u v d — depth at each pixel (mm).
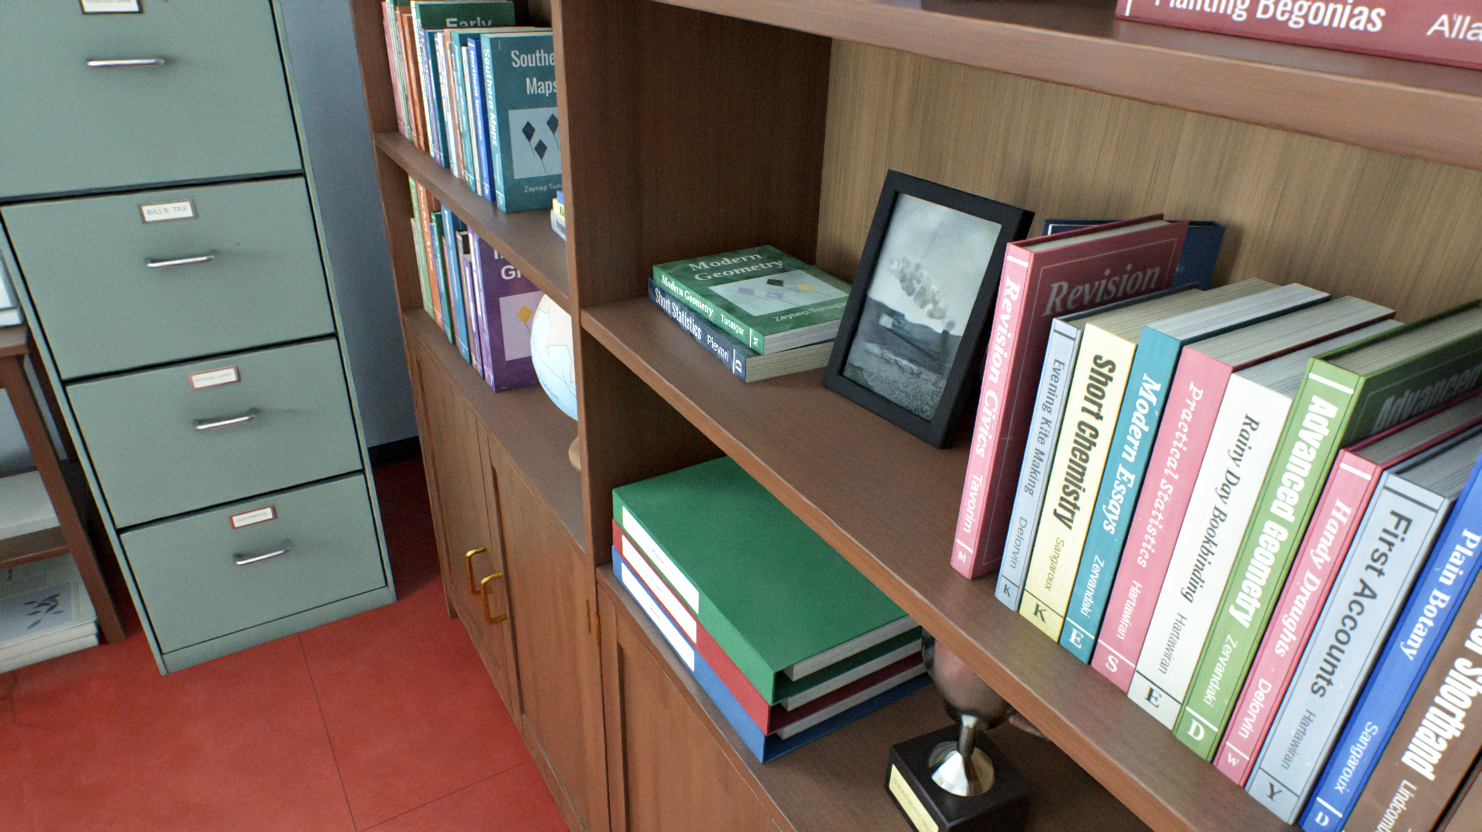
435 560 2248
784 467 663
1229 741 430
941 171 844
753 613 826
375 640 2001
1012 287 474
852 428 717
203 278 1614
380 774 1697
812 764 831
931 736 794
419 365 1711
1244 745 423
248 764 1706
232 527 1832
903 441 702
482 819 1621
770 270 900
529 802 1655
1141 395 427
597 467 1007
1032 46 385
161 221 1542
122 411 1637
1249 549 397
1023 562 518
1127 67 350
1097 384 447
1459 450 365
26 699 1824
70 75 1398
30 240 1460
